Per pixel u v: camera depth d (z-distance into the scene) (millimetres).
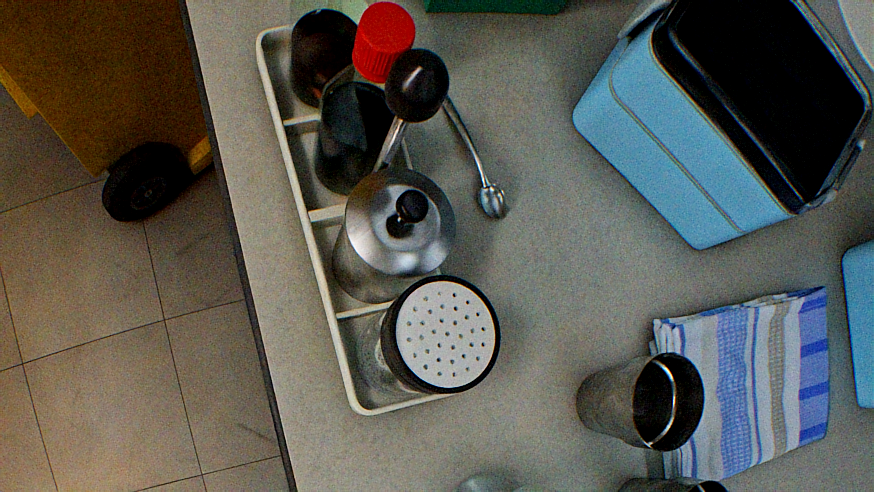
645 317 341
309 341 327
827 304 352
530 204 316
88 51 508
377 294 289
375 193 225
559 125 304
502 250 322
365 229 229
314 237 291
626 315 340
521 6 276
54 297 982
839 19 230
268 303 319
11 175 911
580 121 296
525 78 295
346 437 343
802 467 386
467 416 347
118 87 597
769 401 353
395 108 167
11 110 878
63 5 430
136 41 540
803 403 355
